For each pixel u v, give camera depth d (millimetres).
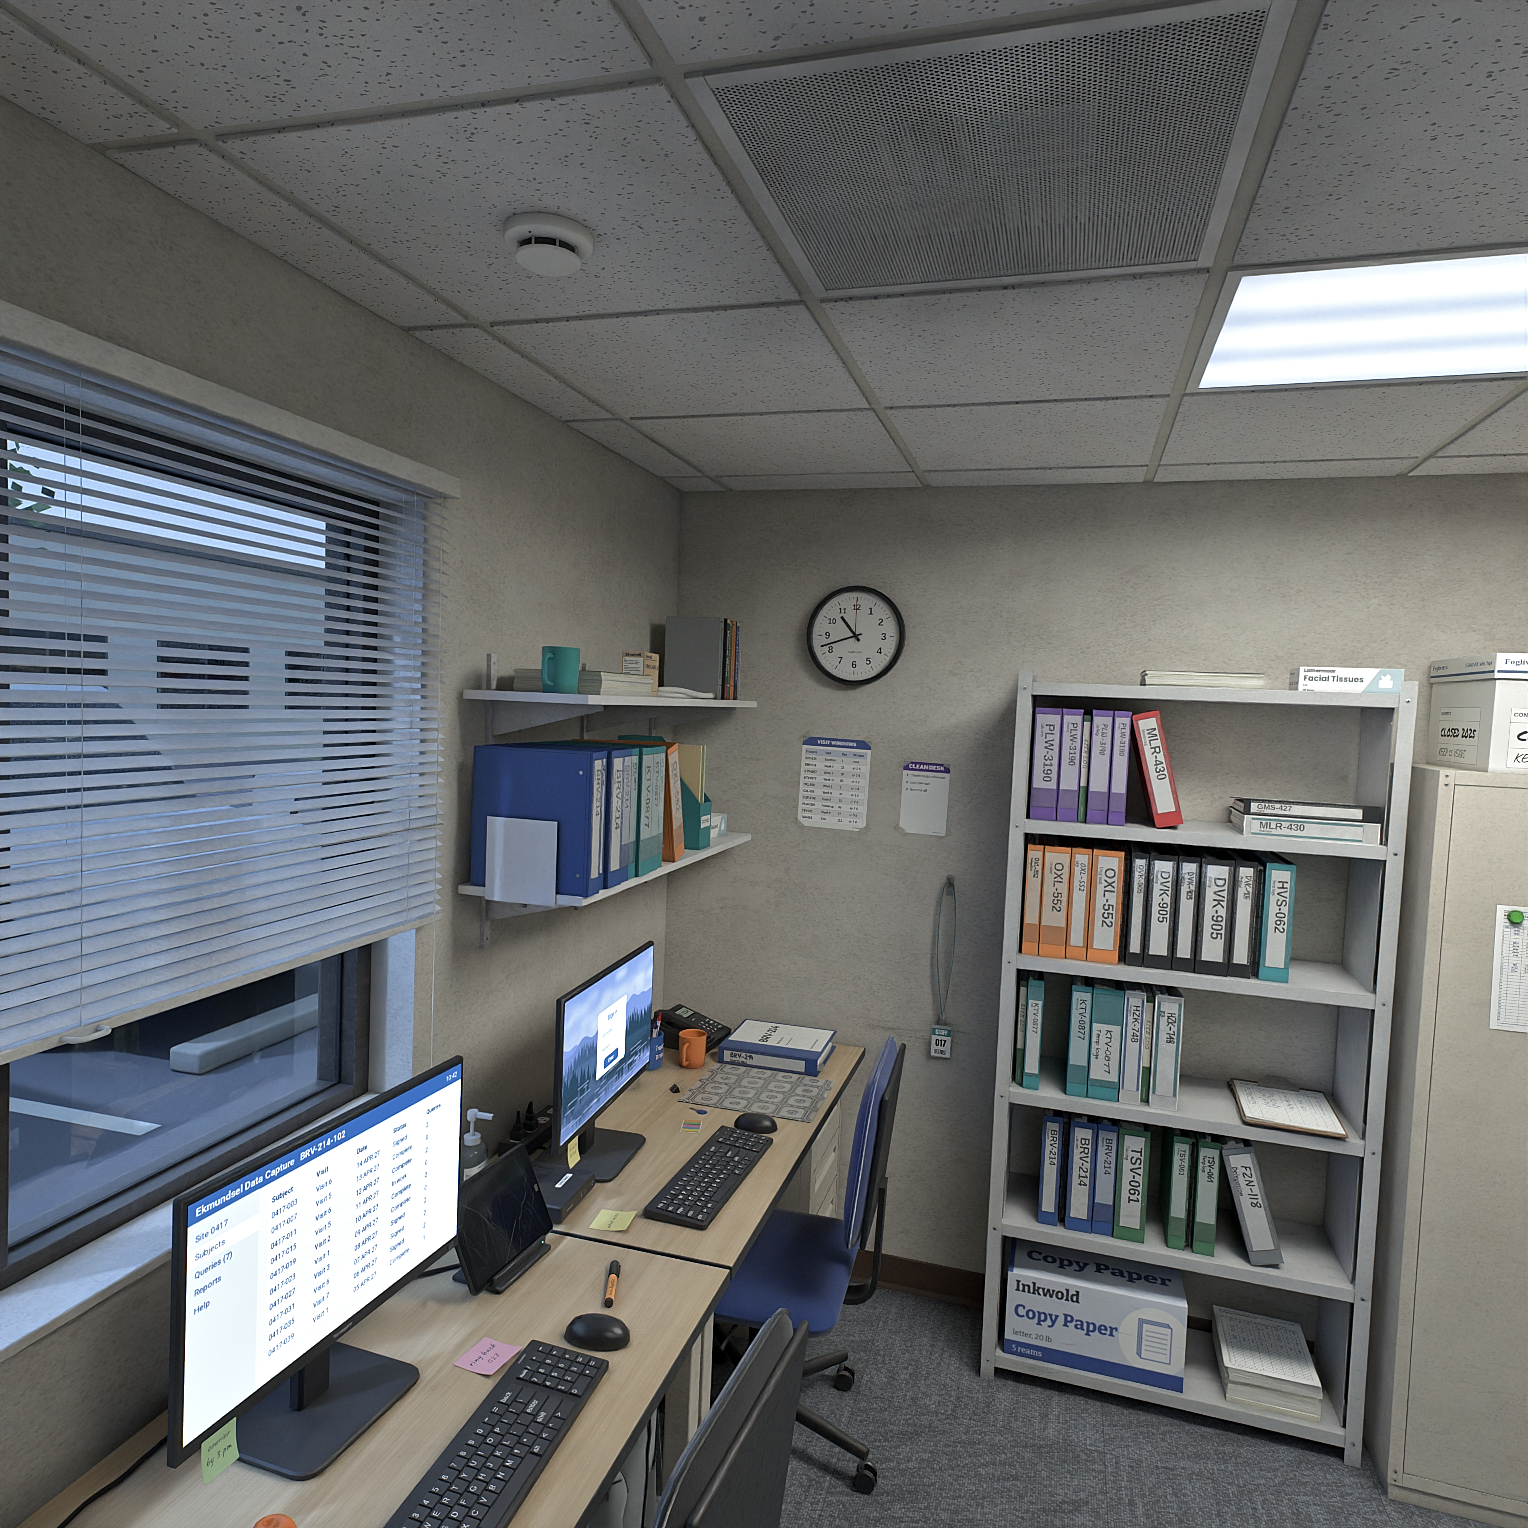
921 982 3108
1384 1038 2456
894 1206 3166
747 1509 1251
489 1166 1902
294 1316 1392
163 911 1433
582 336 1871
